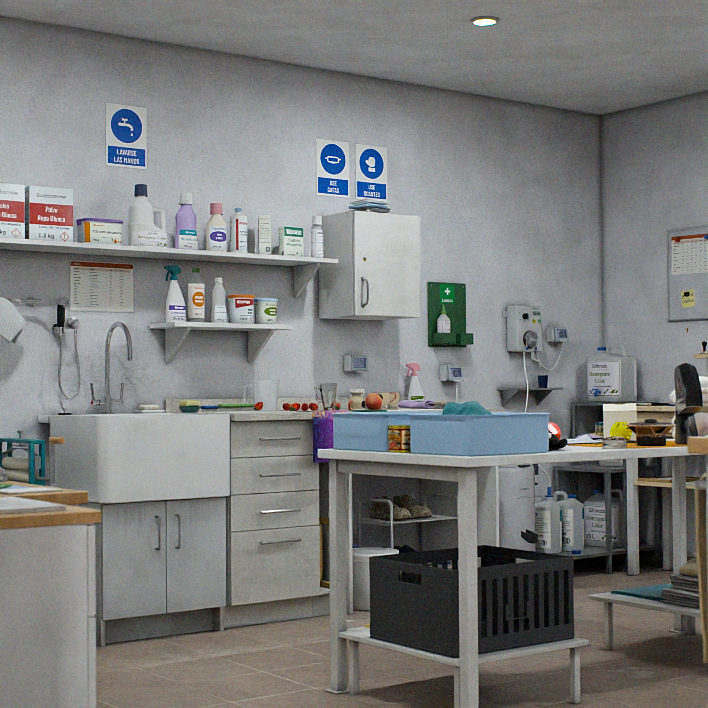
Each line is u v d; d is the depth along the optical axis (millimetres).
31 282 5613
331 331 6530
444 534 6677
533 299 7349
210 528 5422
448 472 3891
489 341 7146
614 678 4507
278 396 6335
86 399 5748
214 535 5432
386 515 6401
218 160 6174
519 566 4050
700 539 2687
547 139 7447
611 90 7052
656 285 7352
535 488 7319
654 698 4209
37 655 2640
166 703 4198
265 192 6323
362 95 6683
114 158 5855
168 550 5305
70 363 5708
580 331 7561
